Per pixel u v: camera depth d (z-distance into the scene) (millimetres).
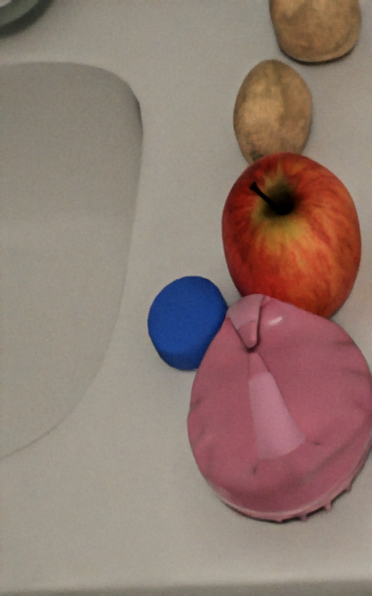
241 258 692
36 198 979
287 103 752
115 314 937
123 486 715
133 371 748
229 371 670
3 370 950
